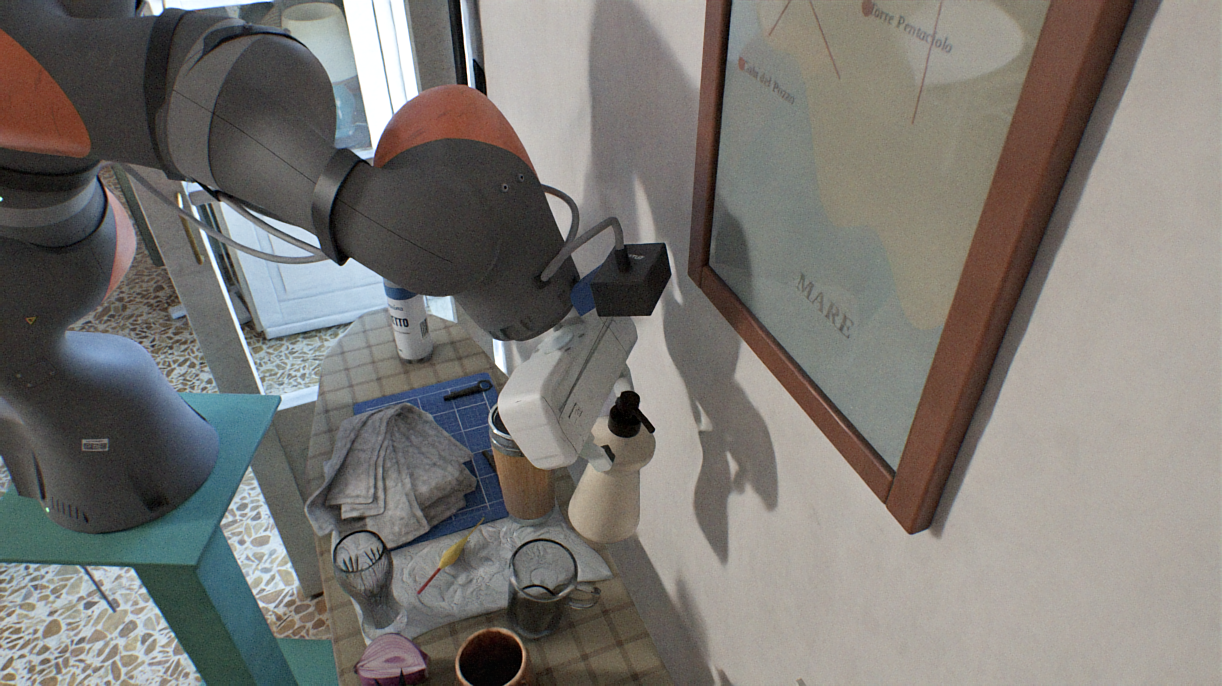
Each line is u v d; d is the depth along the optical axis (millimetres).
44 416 1033
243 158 620
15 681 1883
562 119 979
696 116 655
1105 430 365
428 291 630
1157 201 316
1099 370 360
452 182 589
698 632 984
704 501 854
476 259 608
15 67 594
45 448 1079
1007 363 409
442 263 605
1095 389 364
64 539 1126
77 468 1089
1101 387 361
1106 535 379
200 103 611
